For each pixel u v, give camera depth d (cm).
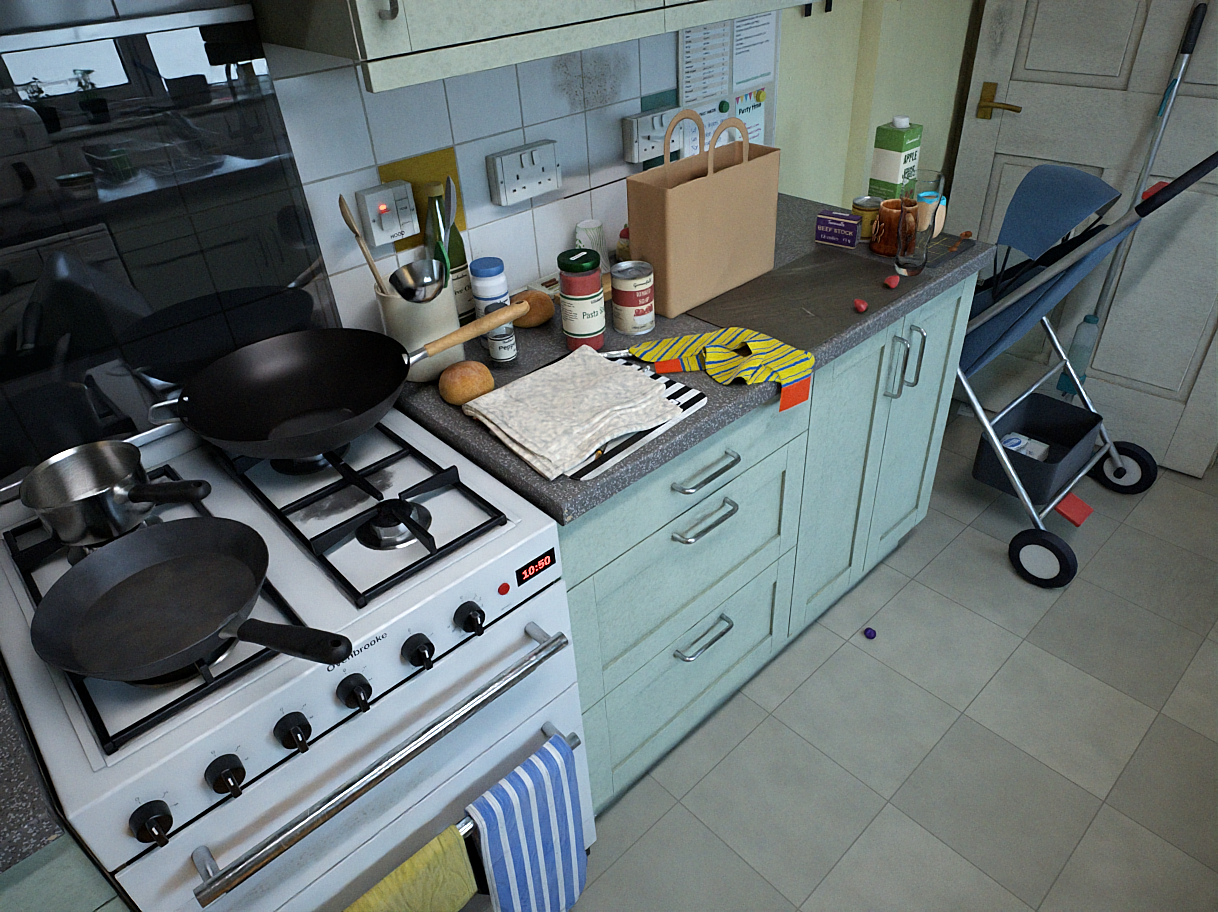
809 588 183.3
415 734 97.5
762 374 131.7
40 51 98.7
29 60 98.3
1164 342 236.5
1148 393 246.1
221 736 84.5
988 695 187.3
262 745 88.7
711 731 183.0
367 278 140.3
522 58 109.2
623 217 176.3
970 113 242.9
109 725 84.6
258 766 89.5
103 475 111.2
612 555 123.7
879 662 196.6
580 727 132.0
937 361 182.7
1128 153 220.8
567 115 155.9
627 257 171.8
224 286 124.4
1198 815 161.6
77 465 108.8
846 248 174.1
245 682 87.9
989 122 240.6
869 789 169.6
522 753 123.4
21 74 98.4
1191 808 162.9
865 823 163.7
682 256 145.8
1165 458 250.7
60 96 101.7
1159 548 223.9
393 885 104.5
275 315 131.7
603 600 128.3
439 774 111.3
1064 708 183.4
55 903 81.0
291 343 128.4
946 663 195.3
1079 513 215.1
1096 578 215.8
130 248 113.6
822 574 185.3
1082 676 190.3
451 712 99.8
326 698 92.5
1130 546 225.1
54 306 110.1
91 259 110.9
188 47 109.0
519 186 150.4
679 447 120.1
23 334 108.9
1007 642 199.7
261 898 97.0
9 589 102.5
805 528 167.5
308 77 120.9
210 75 112.1
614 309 145.6
